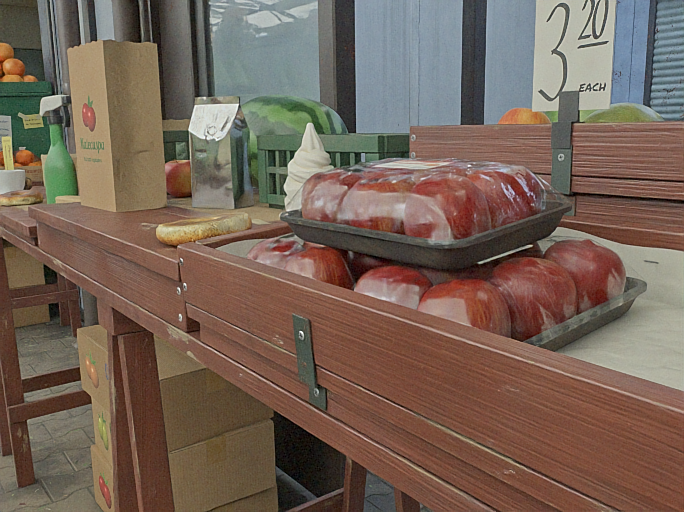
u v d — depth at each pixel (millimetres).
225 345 610
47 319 3626
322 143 937
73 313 3349
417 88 4910
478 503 369
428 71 4953
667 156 550
